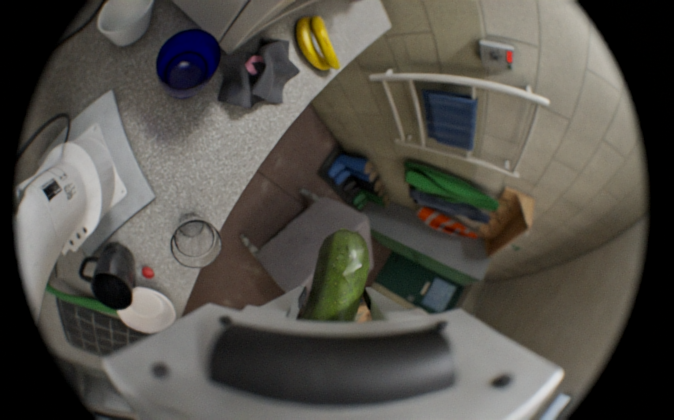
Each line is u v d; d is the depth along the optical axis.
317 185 1.762
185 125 0.215
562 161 0.359
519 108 0.410
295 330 0.065
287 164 1.436
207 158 0.265
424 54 0.526
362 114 1.164
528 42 0.168
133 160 0.160
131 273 0.159
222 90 0.229
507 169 0.657
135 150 0.163
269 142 0.343
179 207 0.250
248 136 0.307
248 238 1.391
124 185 0.155
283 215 1.585
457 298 3.060
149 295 0.213
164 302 0.234
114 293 0.128
